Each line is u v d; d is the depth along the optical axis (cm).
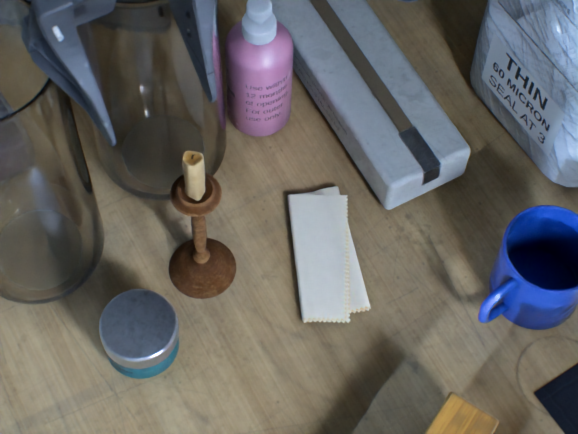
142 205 113.0
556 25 100.9
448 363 106.1
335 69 114.2
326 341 106.9
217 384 104.9
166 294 108.8
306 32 116.2
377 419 103.6
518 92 110.6
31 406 103.7
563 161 110.1
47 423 103.0
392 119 111.3
